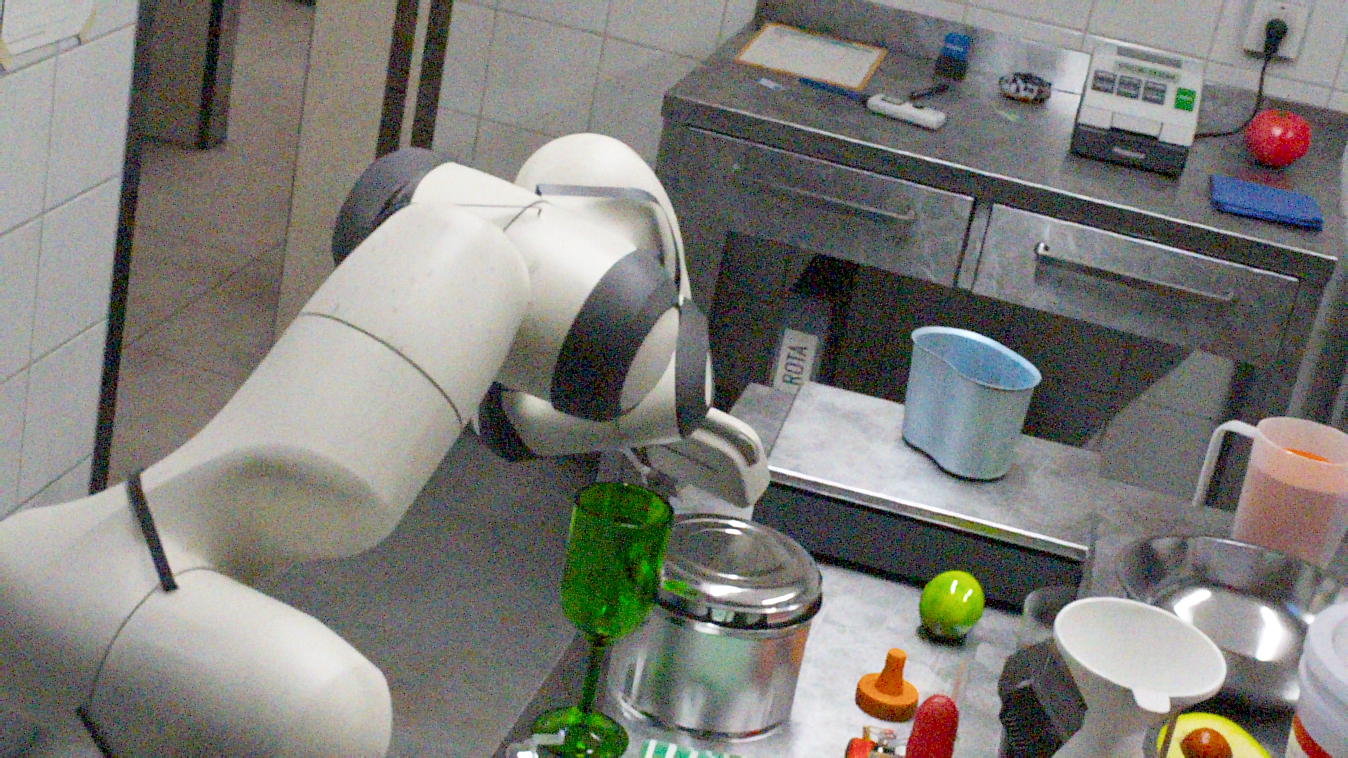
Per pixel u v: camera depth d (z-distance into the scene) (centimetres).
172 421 433.8
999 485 223.9
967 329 421.3
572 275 139.7
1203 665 165.3
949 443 222.7
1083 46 400.4
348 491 126.2
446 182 142.7
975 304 419.5
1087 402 420.1
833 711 196.0
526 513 425.2
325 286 132.0
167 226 522.7
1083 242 349.6
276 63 649.4
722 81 369.2
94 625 121.5
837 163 355.6
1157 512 245.9
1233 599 221.2
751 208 360.8
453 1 425.8
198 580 123.4
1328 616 183.5
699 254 429.5
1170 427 417.8
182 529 125.2
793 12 409.3
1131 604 168.4
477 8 425.2
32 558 124.5
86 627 121.6
